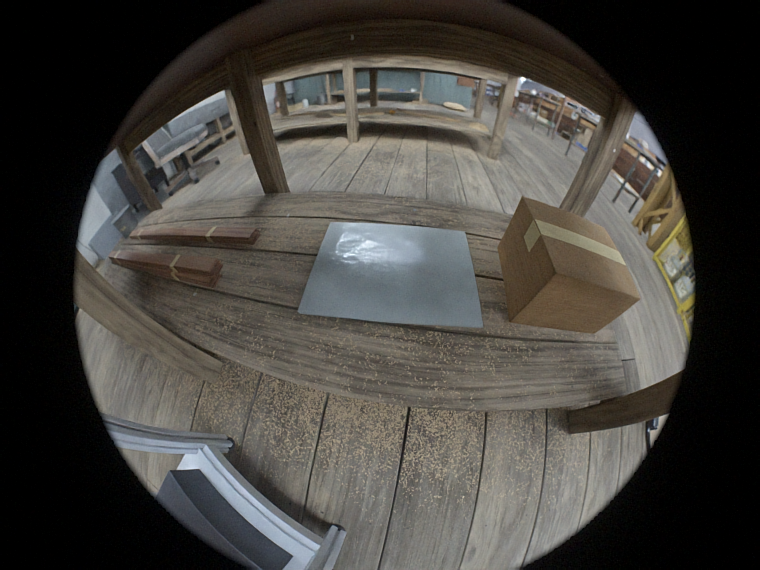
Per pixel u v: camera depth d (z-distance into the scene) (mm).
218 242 581
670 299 654
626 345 537
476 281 485
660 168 662
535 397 325
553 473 341
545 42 165
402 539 287
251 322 422
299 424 470
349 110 1326
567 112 3790
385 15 228
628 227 1129
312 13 175
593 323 353
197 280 460
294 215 637
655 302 650
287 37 286
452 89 3099
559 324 386
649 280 757
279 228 602
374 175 1183
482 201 1045
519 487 342
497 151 1393
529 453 397
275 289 472
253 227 566
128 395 395
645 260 878
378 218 616
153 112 361
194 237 578
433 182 1141
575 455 355
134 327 241
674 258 647
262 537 179
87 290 122
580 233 341
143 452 286
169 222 714
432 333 413
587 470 309
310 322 426
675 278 661
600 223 1066
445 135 1791
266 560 122
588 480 284
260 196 730
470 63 863
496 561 196
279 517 235
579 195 507
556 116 3894
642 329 565
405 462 420
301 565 155
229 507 207
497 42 251
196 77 314
